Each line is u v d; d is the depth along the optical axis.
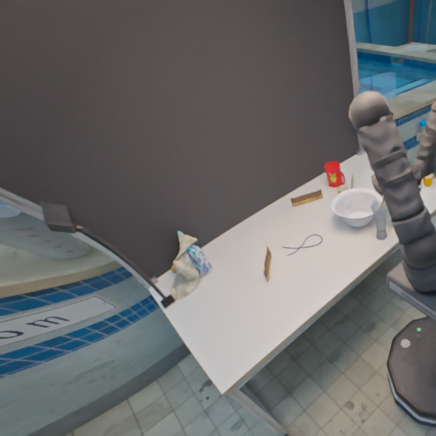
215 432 1.619
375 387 1.765
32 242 1.273
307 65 1.463
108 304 1.432
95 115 1.058
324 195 1.780
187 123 1.195
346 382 1.792
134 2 1.054
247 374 1.088
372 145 0.676
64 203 1.099
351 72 1.691
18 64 0.997
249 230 1.602
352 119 0.669
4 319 1.314
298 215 1.665
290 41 1.349
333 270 1.384
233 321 1.225
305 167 1.806
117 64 1.054
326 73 1.571
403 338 1.678
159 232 1.313
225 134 1.334
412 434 1.591
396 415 1.658
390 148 0.673
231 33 1.191
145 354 1.699
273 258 1.453
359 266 1.393
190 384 1.810
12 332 1.344
